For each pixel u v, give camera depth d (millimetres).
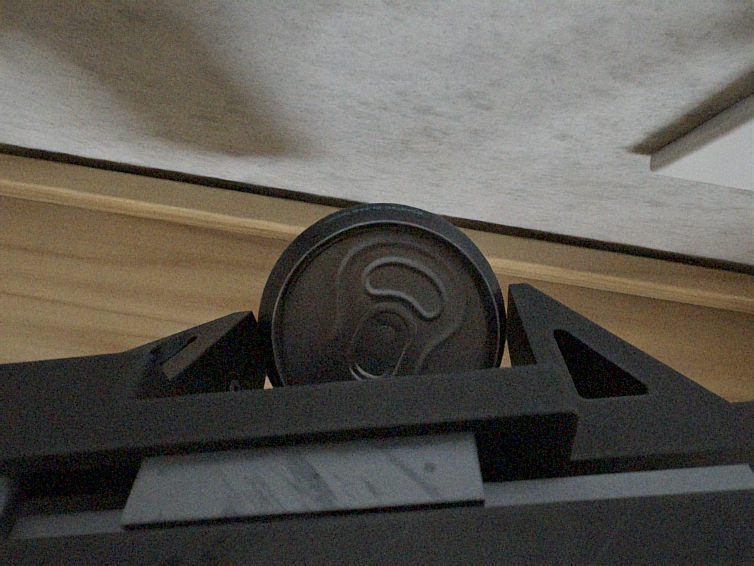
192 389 82
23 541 51
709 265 302
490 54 127
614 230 260
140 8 129
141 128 214
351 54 136
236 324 105
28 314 290
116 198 262
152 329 294
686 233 247
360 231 103
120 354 71
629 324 315
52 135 240
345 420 57
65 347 290
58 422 63
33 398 66
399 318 100
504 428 57
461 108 156
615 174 189
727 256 277
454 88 145
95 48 153
